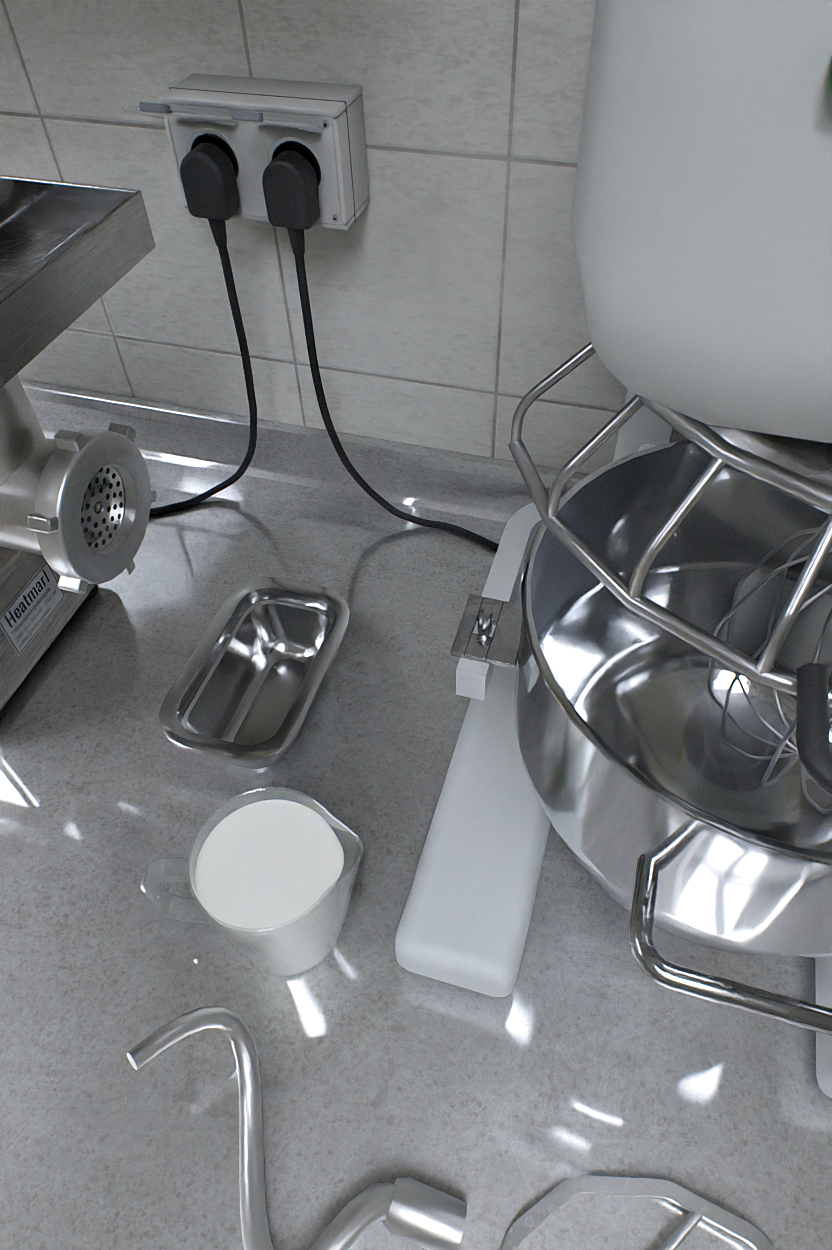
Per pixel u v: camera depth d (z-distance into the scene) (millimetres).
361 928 572
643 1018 530
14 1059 523
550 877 593
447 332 731
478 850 549
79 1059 522
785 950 362
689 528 505
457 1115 497
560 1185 466
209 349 821
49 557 531
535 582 428
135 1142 492
